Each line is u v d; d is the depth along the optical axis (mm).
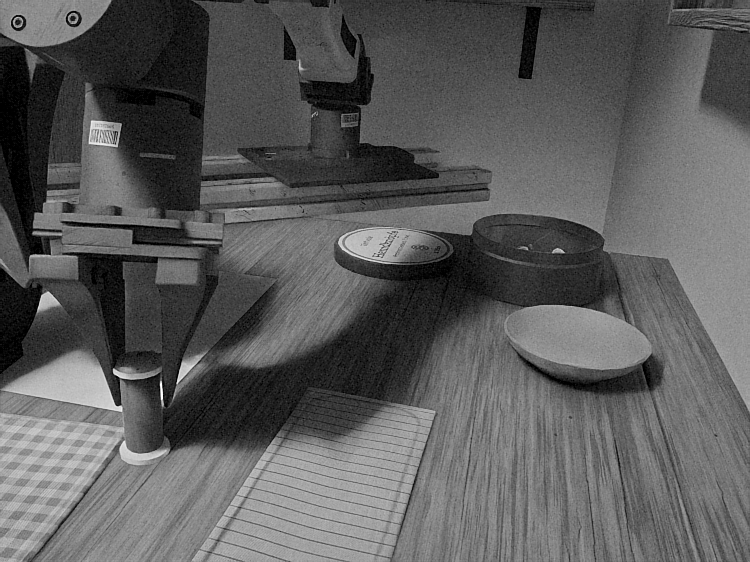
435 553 334
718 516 371
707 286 619
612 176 1298
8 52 350
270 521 345
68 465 376
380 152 924
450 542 342
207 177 893
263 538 334
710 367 530
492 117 1305
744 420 462
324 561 323
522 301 614
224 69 1376
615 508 372
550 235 710
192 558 322
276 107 1381
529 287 607
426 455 407
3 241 381
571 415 456
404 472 387
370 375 489
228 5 1331
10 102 371
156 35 298
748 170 550
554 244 710
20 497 351
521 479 391
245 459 393
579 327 548
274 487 369
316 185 803
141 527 339
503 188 1346
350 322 568
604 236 1302
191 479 374
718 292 585
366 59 832
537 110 1284
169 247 305
